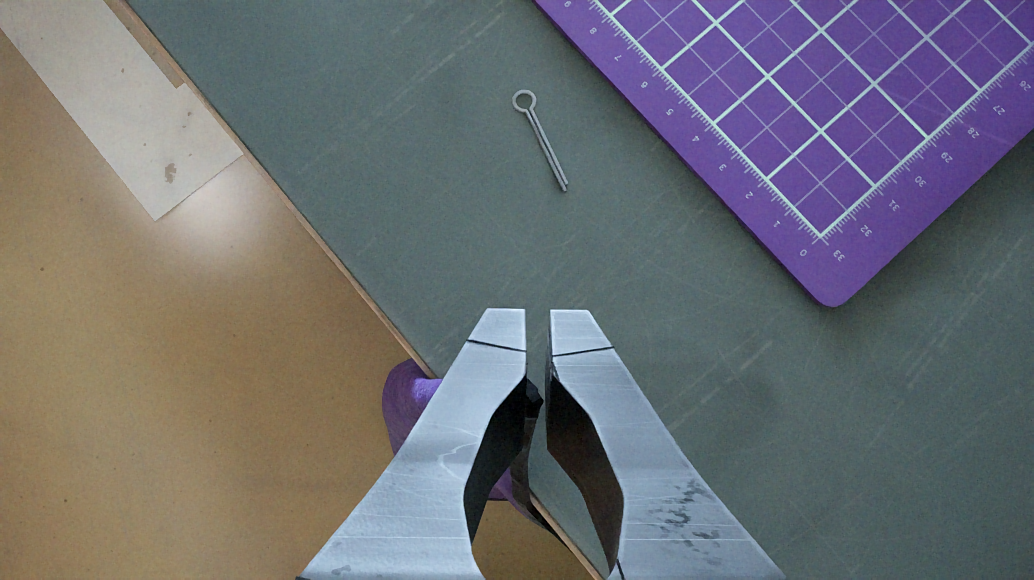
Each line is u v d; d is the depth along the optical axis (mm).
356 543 141
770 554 256
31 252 1076
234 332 1065
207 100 277
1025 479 261
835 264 268
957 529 258
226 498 1031
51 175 1094
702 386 264
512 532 1031
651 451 158
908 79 278
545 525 284
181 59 278
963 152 275
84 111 1107
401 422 300
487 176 274
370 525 144
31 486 1029
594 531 256
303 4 282
